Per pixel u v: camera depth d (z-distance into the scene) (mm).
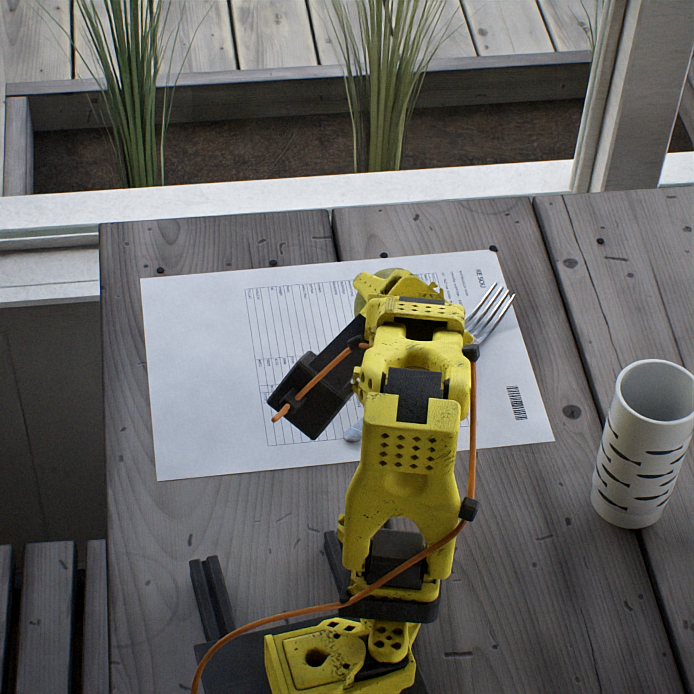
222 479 1074
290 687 856
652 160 1443
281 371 1146
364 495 804
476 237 1255
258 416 1115
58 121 1888
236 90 1889
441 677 971
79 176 1839
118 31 1565
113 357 1151
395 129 1806
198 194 1529
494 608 1008
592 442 1109
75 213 1504
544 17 2772
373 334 946
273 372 1145
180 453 1089
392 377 791
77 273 1446
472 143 1907
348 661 866
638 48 1335
